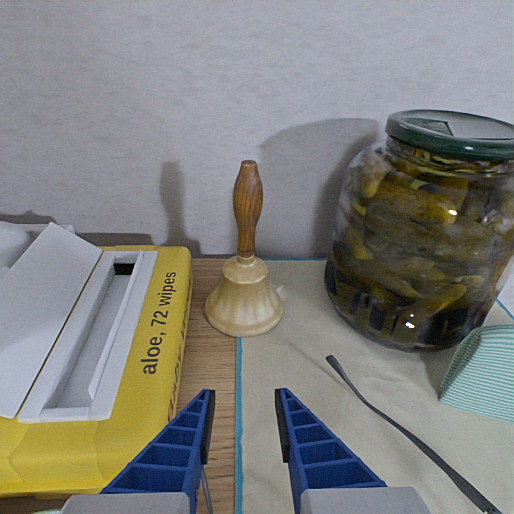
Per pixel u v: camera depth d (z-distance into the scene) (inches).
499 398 10.08
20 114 13.71
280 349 12.53
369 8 12.21
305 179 15.80
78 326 10.07
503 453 9.80
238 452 9.56
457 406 10.77
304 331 13.28
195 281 15.53
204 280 15.61
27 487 7.73
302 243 17.81
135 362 9.29
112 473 7.80
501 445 9.98
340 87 13.64
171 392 9.32
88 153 14.71
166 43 12.55
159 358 9.44
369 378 11.67
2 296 9.39
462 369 10.00
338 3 12.09
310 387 11.30
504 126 10.41
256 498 8.67
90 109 13.72
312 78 13.42
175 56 12.80
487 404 10.34
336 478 3.73
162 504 3.03
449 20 12.51
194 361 12.01
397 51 13.01
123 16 12.04
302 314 14.03
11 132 14.09
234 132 14.47
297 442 4.40
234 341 12.80
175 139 14.53
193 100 13.69
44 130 14.10
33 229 13.22
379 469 9.33
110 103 13.62
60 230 12.38
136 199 16.01
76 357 10.16
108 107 13.70
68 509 2.98
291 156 15.16
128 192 15.80
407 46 12.93
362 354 12.48
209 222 16.87
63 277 11.14
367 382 11.54
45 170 15.05
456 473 8.66
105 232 16.95
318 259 17.23
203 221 16.83
